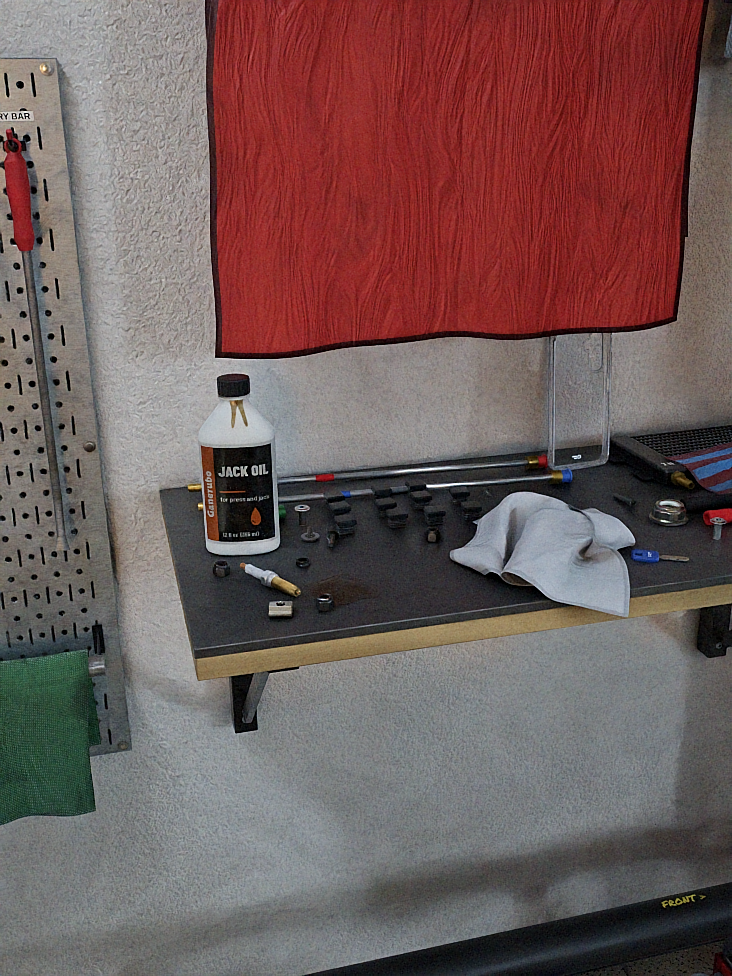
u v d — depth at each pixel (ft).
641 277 3.874
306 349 3.614
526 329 3.831
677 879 5.444
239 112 3.335
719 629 4.821
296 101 3.370
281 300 3.548
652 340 4.360
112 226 3.658
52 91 3.413
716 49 4.015
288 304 3.556
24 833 4.359
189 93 3.580
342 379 4.063
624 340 4.326
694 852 5.411
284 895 4.816
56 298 3.629
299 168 3.438
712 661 5.019
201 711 4.386
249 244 3.479
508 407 4.289
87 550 4.024
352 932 4.994
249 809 4.610
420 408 4.189
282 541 3.511
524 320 3.815
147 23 3.475
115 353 3.805
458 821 4.938
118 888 4.569
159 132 3.596
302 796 4.660
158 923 4.685
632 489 3.931
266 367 3.969
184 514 3.759
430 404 4.195
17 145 3.432
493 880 5.117
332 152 3.467
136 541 4.064
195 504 3.852
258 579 3.231
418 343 4.096
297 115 3.385
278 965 4.943
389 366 4.096
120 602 4.130
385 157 3.485
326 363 4.025
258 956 4.894
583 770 5.034
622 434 4.472
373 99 3.413
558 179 3.686
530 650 4.720
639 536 3.505
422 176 3.558
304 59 3.338
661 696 5.008
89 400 3.775
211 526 3.375
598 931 4.243
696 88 3.712
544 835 5.106
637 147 3.718
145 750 4.378
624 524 3.607
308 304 3.580
